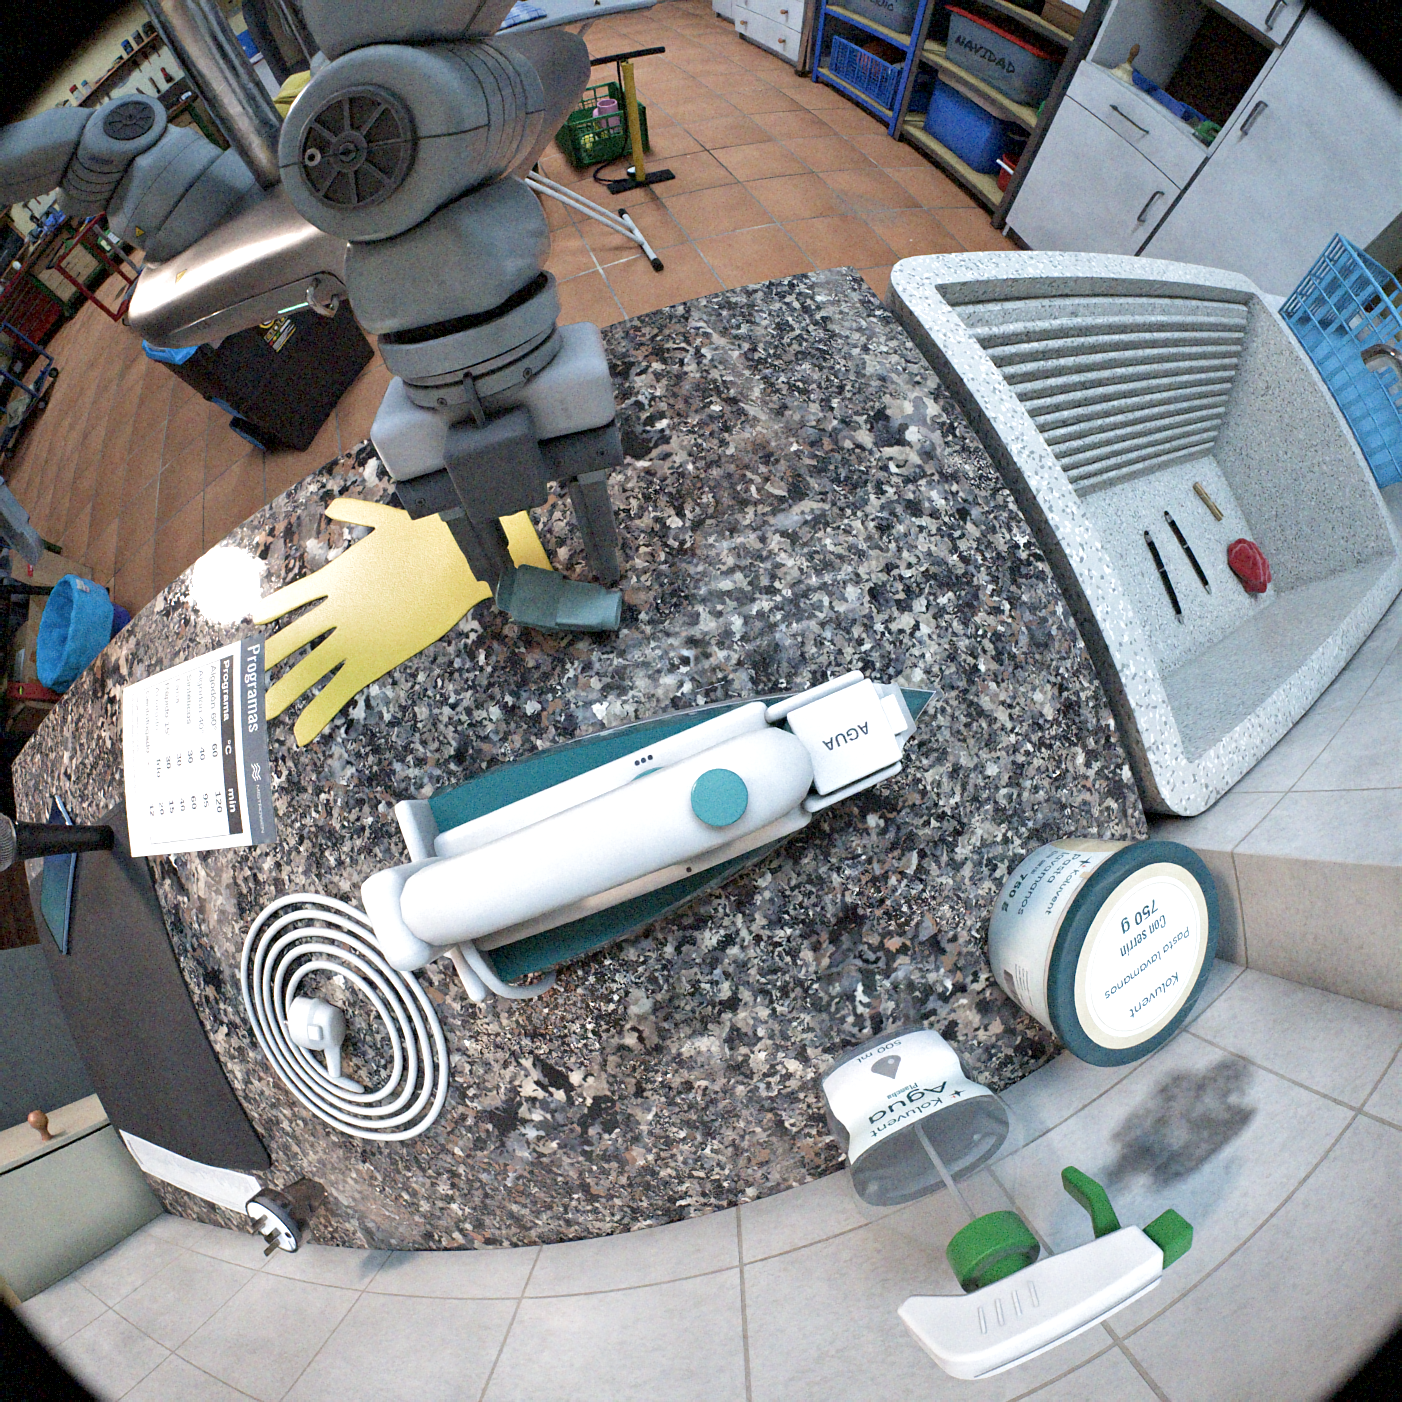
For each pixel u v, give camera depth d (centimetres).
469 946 20.3
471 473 17.6
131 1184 23.2
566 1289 21.7
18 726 89.0
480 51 7.2
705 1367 14.2
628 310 132.7
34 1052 28.3
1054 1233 15.2
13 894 110.3
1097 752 30.9
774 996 29.4
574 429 19.5
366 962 29.3
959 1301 10.1
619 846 16.4
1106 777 30.7
